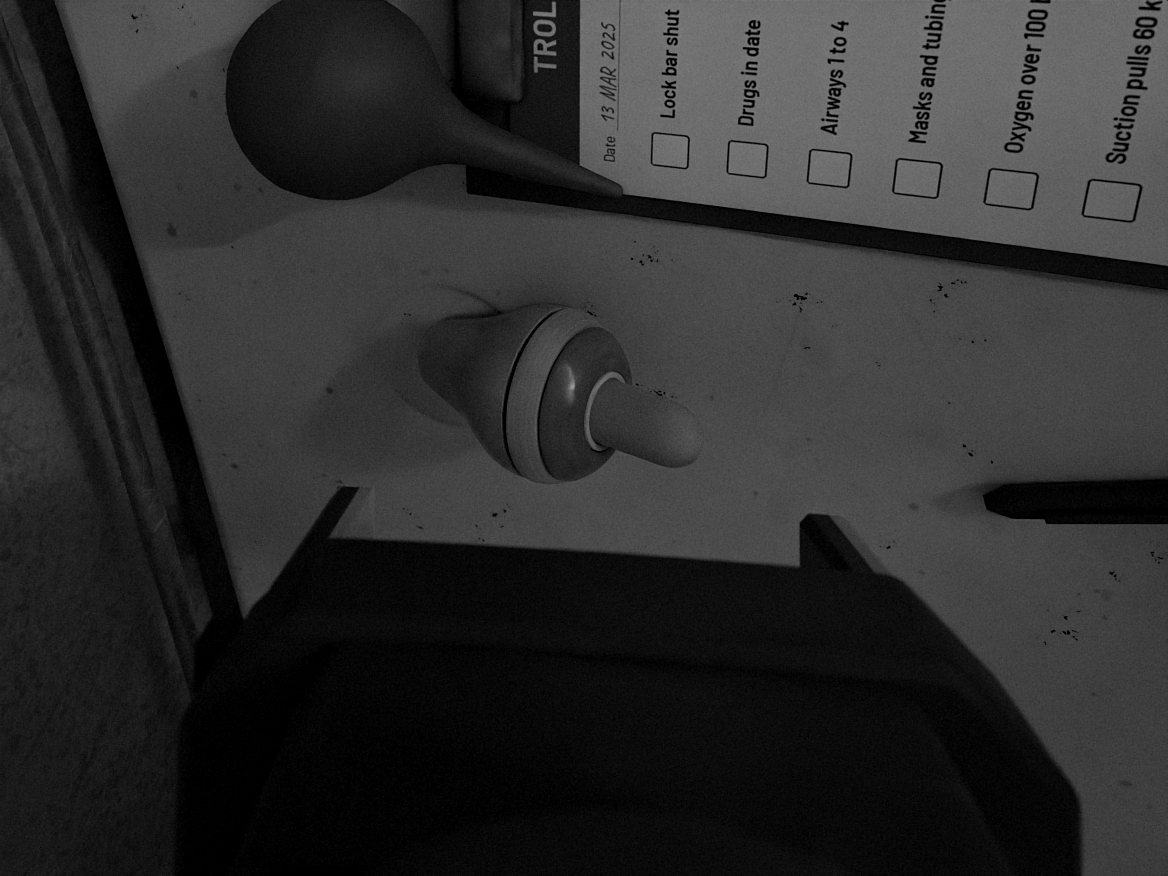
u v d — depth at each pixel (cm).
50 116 40.8
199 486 48.7
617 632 14.9
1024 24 26.8
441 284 36.3
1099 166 27.6
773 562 36.2
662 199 32.0
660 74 30.3
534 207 33.9
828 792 12.4
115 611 43.5
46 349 40.2
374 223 36.2
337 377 39.5
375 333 38.1
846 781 12.5
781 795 12.3
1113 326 29.5
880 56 28.2
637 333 34.5
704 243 32.5
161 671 46.1
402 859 9.3
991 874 11.3
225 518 44.3
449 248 35.6
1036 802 14.3
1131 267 28.4
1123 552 31.9
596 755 12.8
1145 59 26.3
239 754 15.2
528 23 31.0
